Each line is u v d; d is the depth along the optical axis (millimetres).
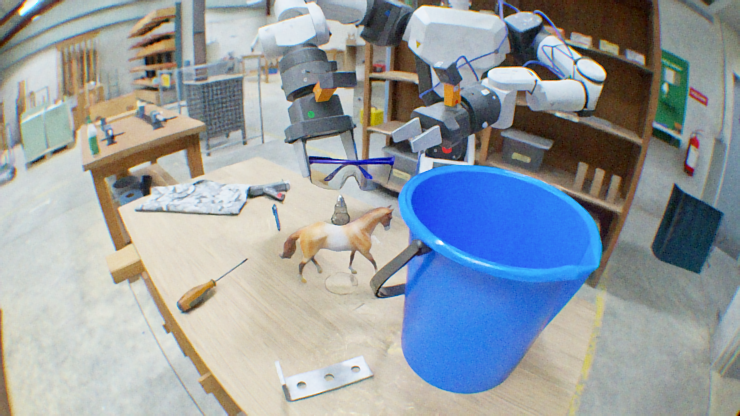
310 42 508
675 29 1456
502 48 760
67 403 711
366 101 2285
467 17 731
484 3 1738
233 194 944
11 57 3932
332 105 527
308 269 678
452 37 755
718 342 714
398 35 858
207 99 3019
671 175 2102
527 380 425
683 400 639
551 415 356
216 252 711
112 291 1422
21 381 609
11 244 1540
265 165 1183
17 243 1579
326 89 482
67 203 2273
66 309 1203
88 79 7163
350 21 795
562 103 587
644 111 1258
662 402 727
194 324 516
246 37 11339
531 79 556
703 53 1254
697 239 1437
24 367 704
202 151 3427
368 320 558
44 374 765
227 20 10388
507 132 1815
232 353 472
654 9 781
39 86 5569
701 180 1788
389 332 534
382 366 471
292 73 495
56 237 1774
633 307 1367
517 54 801
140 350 1133
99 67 6644
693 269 1507
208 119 3019
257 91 7249
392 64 2359
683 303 1266
